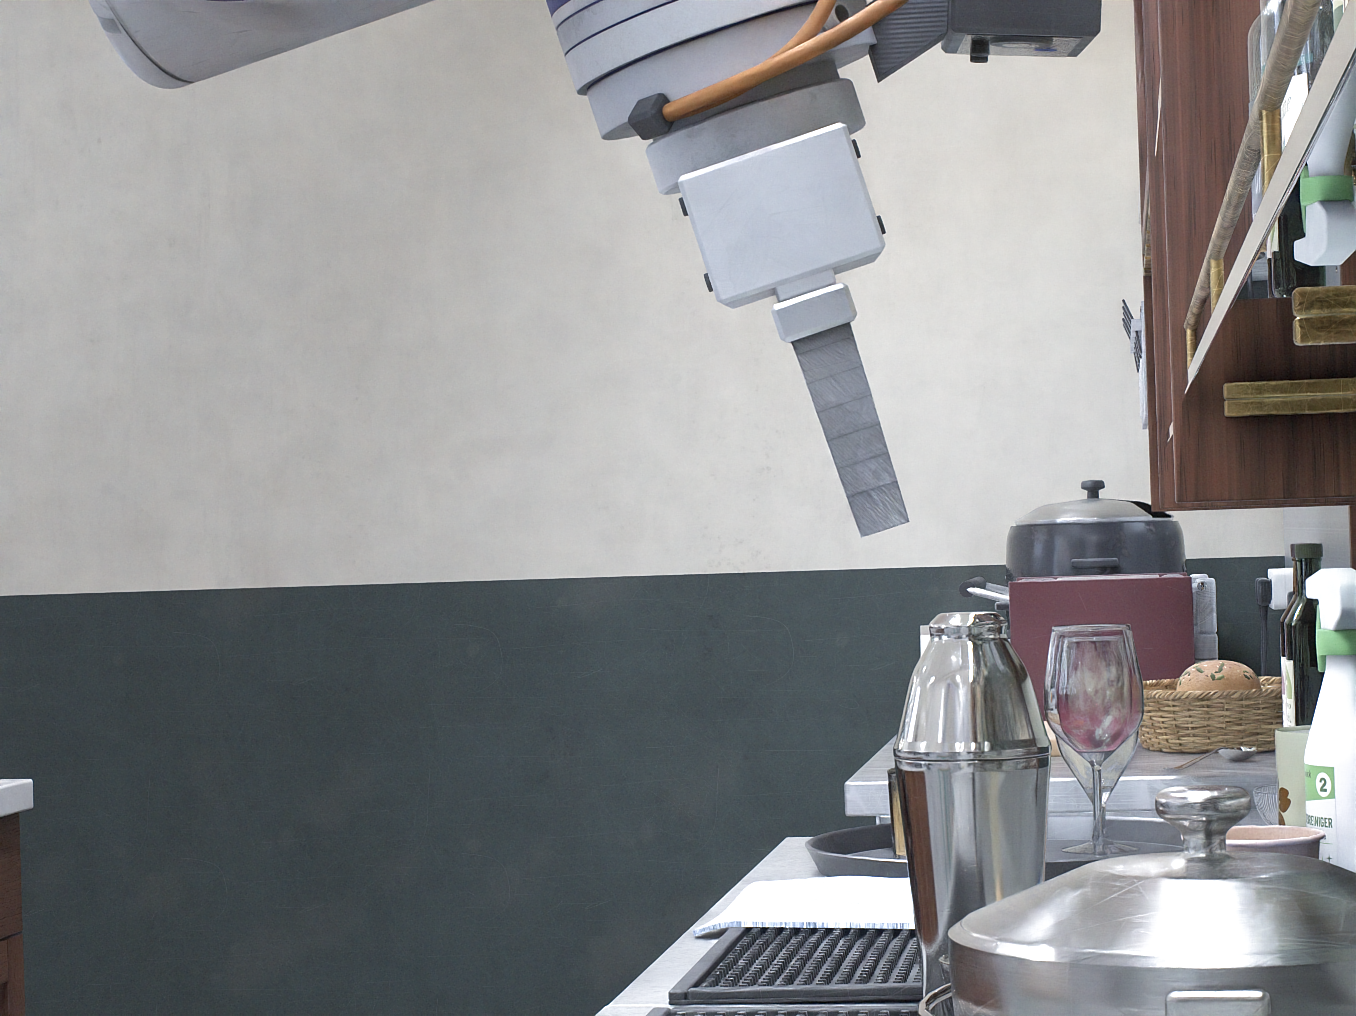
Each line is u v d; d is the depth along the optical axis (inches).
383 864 214.66
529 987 212.88
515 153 213.39
